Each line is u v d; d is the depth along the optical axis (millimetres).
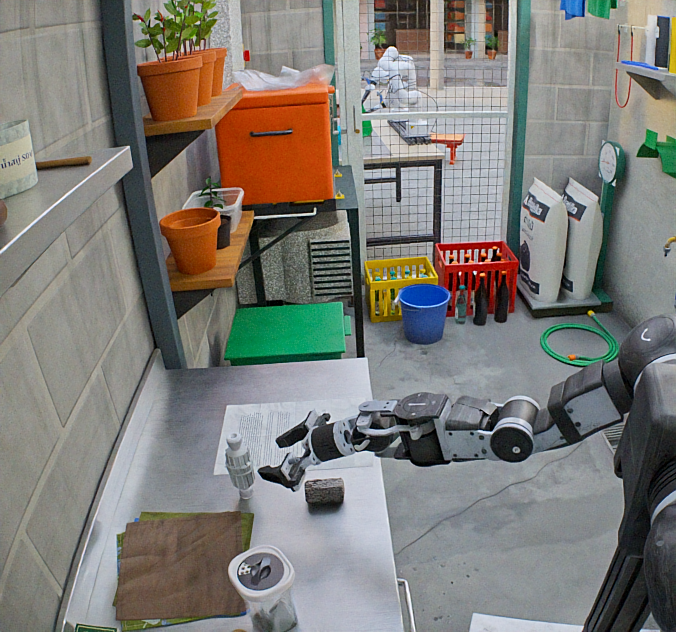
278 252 2455
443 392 2552
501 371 2684
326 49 2712
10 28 627
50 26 759
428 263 3206
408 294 2978
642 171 2731
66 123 863
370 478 1017
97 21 958
